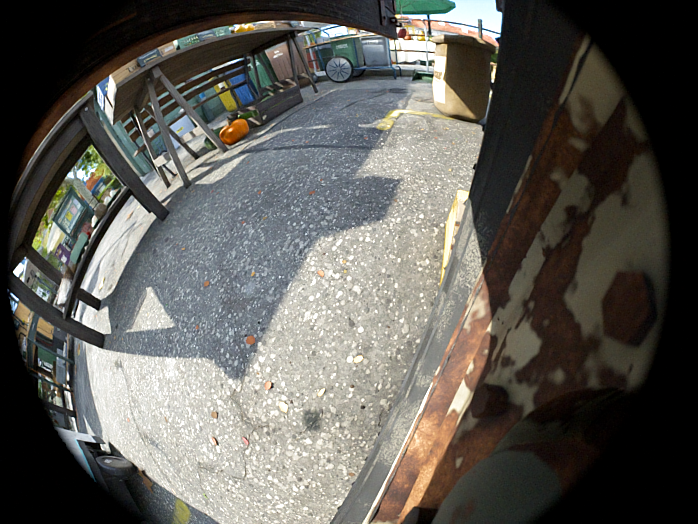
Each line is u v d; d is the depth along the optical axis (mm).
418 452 112
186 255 509
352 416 228
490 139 103
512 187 92
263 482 155
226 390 272
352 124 778
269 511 105
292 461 187
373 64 1501
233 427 227
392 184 483
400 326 295
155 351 334
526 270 99
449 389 142
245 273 416
